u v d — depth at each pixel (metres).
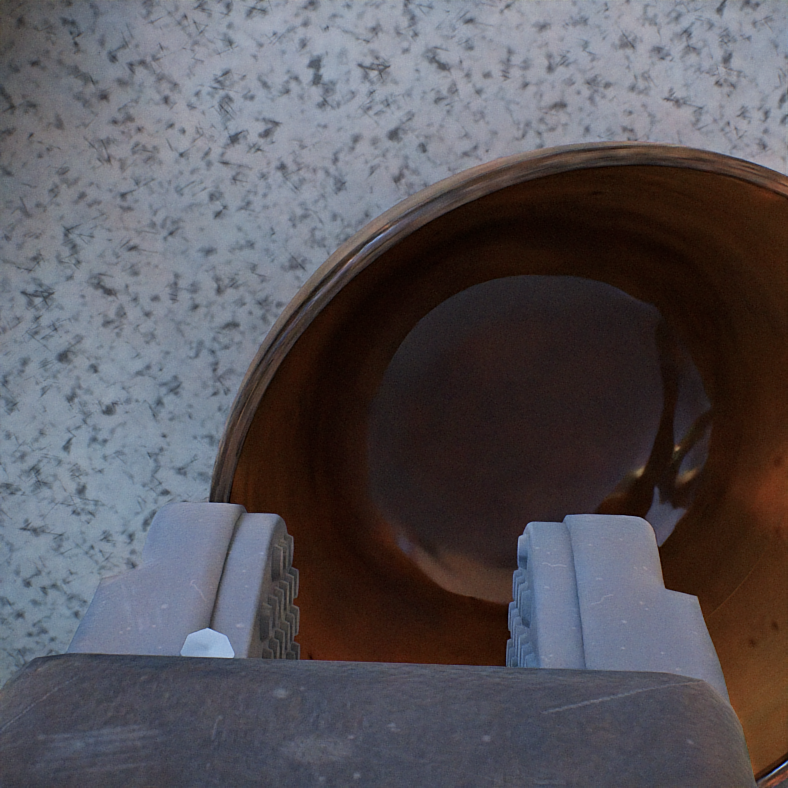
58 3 0.268
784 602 0.284
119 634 0.117
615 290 0.286
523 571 0.140
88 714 0.065
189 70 0.276
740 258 0.268
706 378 0.292
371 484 0.290
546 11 0.285
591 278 0.285
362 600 0.284
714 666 0.116
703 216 0.261
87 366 0.292
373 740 0.064
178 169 0.282
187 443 0.301
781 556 0.287
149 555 0.128
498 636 0.295
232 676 0.067
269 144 0.284
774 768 0.269
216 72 0.277
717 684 0.114
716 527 0.295
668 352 0.292
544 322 0.289
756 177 0.229
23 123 0.274
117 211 0.283
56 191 0.279
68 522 0.302
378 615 0.285
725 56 0.294
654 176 0.247
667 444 0.299
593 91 0.291
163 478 0.303
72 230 0.282
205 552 0.127
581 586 0.124
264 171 0.285
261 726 0.064
